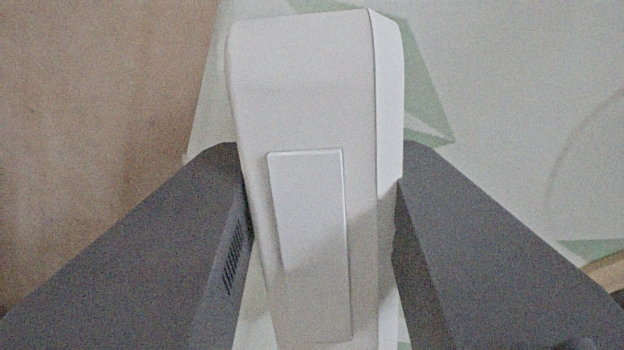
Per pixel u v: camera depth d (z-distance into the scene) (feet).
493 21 0.429
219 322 0.203
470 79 0.460
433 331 0.187
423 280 0.204
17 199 0.529
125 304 0.172
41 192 0.524
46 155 0.498
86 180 0.516
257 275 0.601
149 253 0.200
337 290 0.296
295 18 0.240
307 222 0.268
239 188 0.262
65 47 0.435
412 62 0.450
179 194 0.247
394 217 0.281
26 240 0.562
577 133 0.496
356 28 0.226
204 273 0.188
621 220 0.563
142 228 0.218
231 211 0.236
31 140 0.488
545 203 0.547
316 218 0.265
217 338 0.198
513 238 0.217
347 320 0.311
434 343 0.185
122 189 0.524
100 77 0.452
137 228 0.218
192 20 0.424
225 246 0.219
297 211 0.264
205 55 0.442
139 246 0.205
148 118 0.477
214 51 0.439
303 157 0.244
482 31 0.434
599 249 0.589
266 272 0.300
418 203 0.243
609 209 0.554
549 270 0.196
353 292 0.306
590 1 0.421
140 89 0.459
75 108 0.469
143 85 0.457
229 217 0.231
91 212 0.541
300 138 0.245
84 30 0.427
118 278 0.185
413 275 0.226
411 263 0.230
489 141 0.499
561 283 0.188
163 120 0.478
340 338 0.322
